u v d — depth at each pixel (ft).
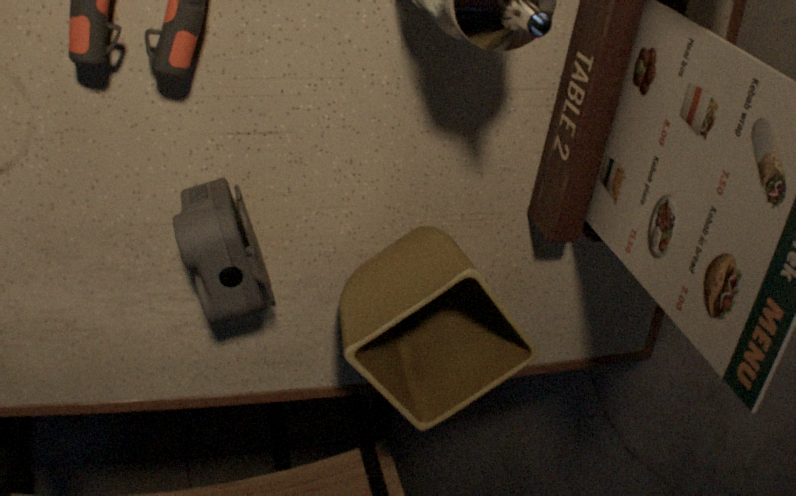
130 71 1.489
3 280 1.585
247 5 1.503
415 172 1.755
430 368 1.780
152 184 1.596
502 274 1.939
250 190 1.663
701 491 2.061
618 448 2.469
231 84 1.558
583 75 1.662
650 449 2.299
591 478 2.628
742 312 1.313
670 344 2.211
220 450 5.109
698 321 1.419
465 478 3.760
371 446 2.647
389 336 1.818
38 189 1.529
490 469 3.465
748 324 1.297
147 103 1.525
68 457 4.805
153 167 1.582
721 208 1.378
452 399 1.694
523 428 3.137
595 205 1.761
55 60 1.437
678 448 2.167
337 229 1.760
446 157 1.761
